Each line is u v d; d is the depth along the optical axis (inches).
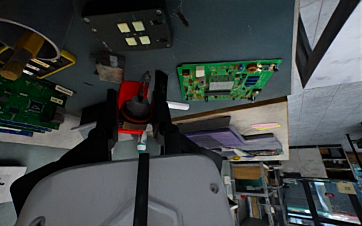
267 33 9.65
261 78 13.66
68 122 23.02
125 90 14.25
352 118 107.48
